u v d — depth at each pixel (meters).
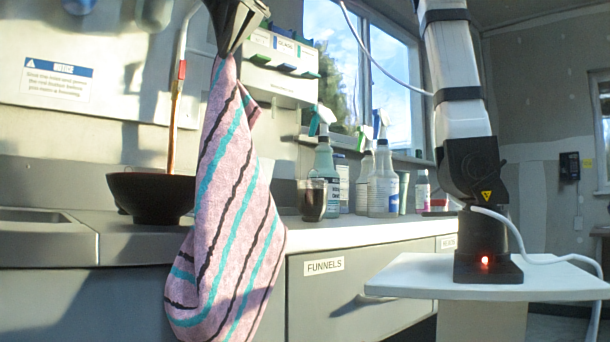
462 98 0.383
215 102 0.430
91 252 0.312
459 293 0.289
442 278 0.335
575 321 2.183
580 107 2.392
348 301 0.583
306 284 0.521
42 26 0.751
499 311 0.330
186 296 0.364
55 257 0.286
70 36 0.809
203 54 1.061
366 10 1.950
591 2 2.243
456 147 0.373
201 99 1.114
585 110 2.360
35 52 0.742
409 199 1.940
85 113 0.844
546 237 2.546
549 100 2.595
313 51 1.296
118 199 0.447
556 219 2.498
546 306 2.464
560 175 2.444
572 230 2.388
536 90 2.683
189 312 0.346
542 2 2.421
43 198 0.756
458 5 0.392
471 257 0.365
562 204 2.471
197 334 0.344
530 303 2.572
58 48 0.786
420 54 2.355
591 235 1.756
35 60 0.743
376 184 0.951
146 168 0.962
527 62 2.744
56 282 0.291
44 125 0.777
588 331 1.855
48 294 0.284
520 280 0.285
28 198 0.729
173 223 0.483
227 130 0.420
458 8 0.390
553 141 2.560
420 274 0.360
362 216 1.103
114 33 0.898
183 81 1.053
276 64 1.170
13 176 0.704
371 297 0.627
